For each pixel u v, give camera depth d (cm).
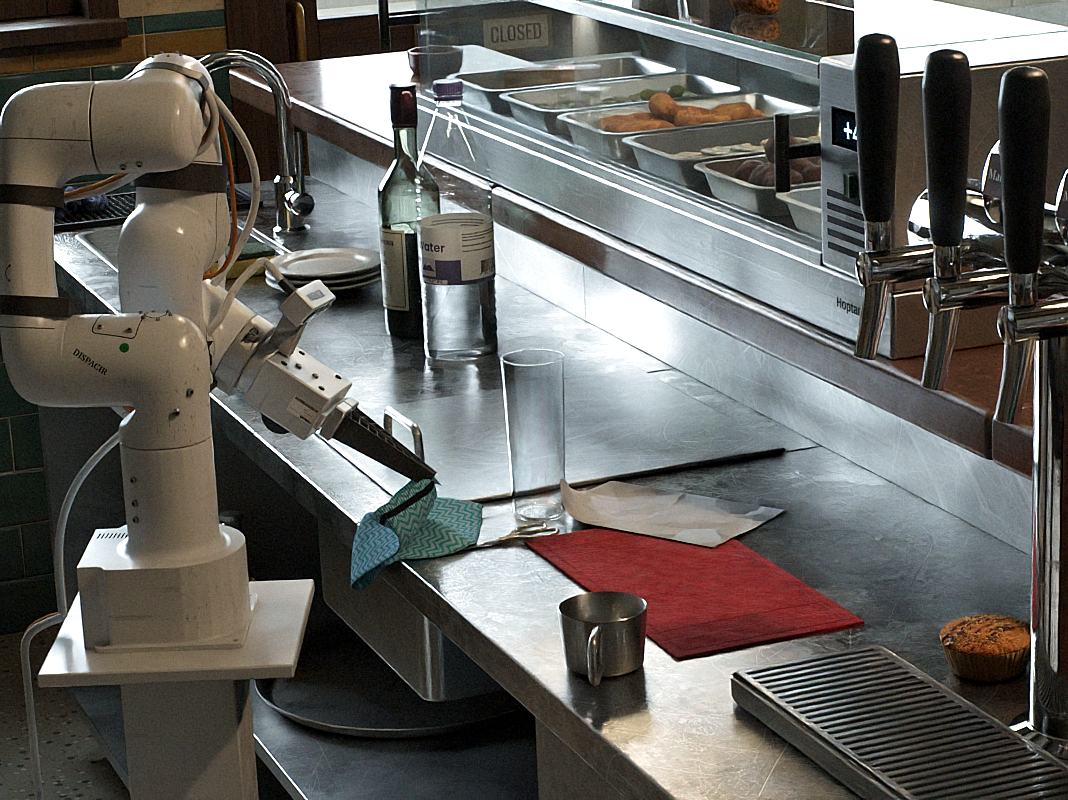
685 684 209.1
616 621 209.1
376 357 311.4
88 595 229.1
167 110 224.7
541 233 301.4
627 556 238.3
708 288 262.0
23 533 482.8
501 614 226.1
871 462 260.1
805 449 268.7
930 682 201.0
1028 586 227.2
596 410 283.5
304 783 304.4
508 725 318.3
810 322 244.6
